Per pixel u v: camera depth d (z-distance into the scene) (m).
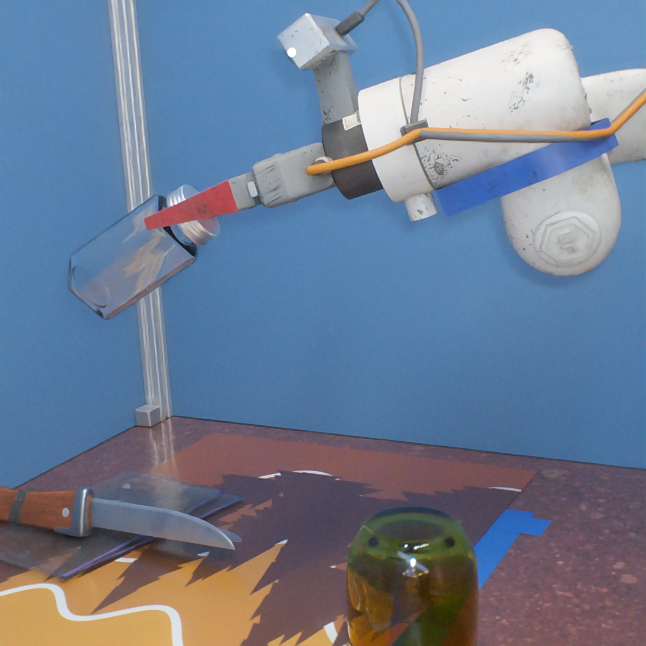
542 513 0.890
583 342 0.966
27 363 1.013
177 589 0.795
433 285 1.017
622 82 0.775
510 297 0.986
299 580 0.798
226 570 0.820
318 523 0.892
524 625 0.722
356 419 1.086
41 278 1.023
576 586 0.769
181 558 0.844
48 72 1.016
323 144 0.722
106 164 1.096
